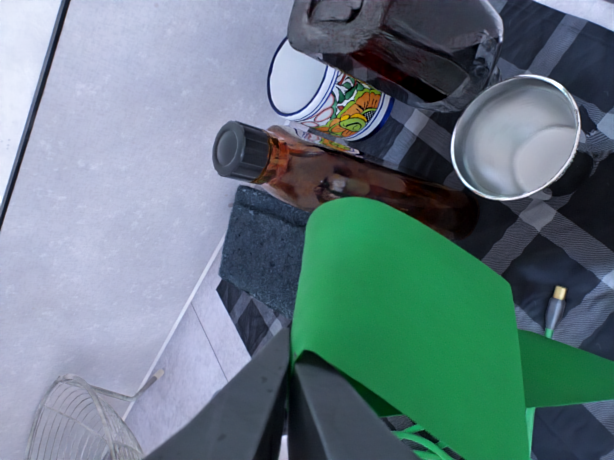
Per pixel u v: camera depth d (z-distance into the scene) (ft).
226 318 1.961
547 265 1.070
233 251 1.733
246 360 1.832
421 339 0.306
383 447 0.188
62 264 1.697
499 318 0.384
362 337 0.278
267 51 1.573
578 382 0.539
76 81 1.326
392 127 1.430
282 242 1.536
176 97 1.510
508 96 0.959
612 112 1.012
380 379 0.261
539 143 1.098
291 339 0.293
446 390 0.285
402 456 0.184
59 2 1.222
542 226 1.088
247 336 1.840
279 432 0.260
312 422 0.209
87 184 1.545
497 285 0.427
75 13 1.221
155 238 1.843
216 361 1.978
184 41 1.410
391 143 1.428
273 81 1.422
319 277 0.333
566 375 0.554
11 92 1.297
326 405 0.217
